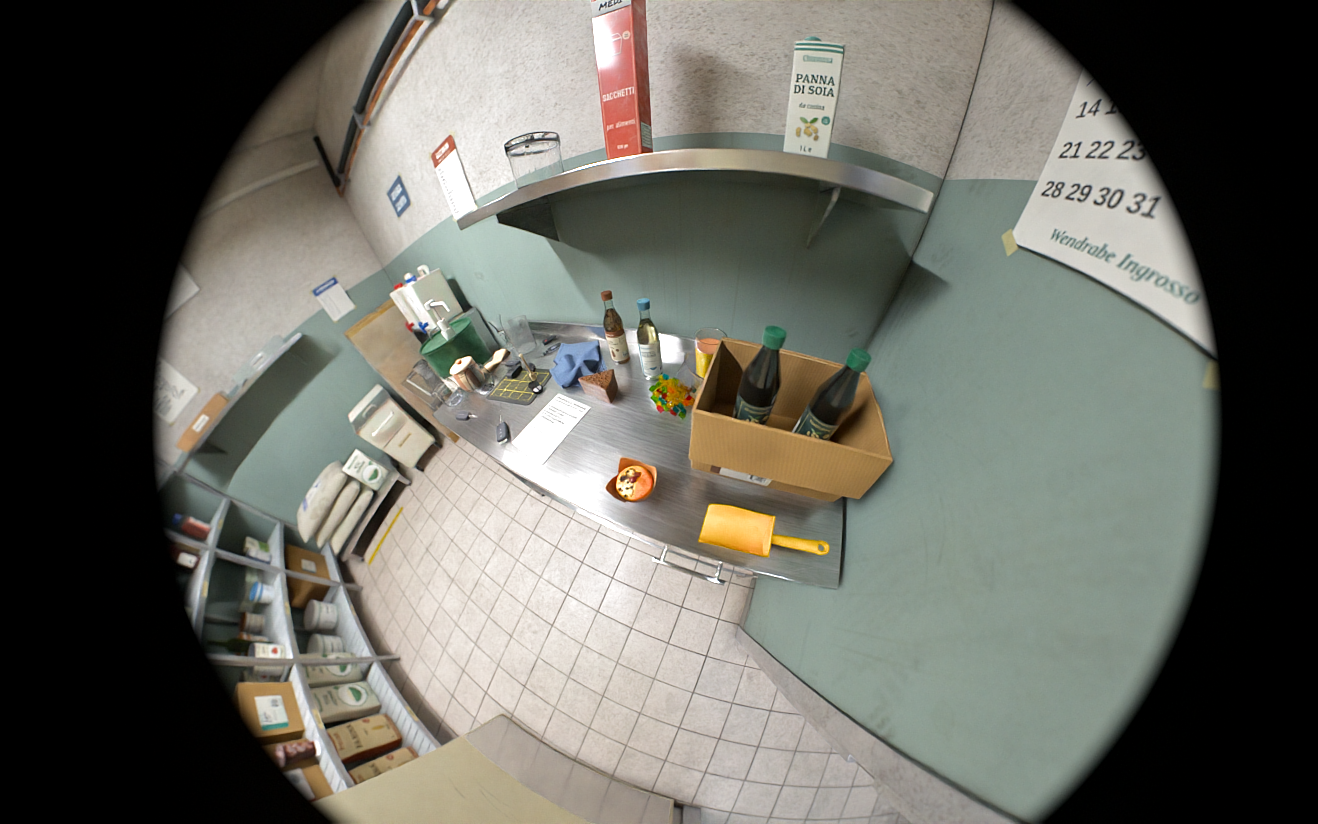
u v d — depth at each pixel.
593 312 0.792
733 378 0.547
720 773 0.438
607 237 0.548
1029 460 0.104
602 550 1.151
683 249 0.528
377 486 1.024
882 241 0.340
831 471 0.334
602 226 0.522
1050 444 0.083
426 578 0.890
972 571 0.134
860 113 0.169
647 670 0.778
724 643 0.861
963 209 0.166
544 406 0.632
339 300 0.635
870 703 0.155
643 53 0.129
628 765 0.459
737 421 0.334
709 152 0.196
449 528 1.128
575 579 1.042
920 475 0.273
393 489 1.242
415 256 0.737
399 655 0.531
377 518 1.054
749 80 0.183
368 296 0.844
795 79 0.121
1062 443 0.071
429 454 1.494
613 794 0.318
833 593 0.388
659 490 0.478
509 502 1.292
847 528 0.442
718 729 0.589
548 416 0.605
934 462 0.249
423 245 0.667
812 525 0.421
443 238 0.624
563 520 1.245
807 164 0.174
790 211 0.376
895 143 0.183
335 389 0.769
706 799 0.346
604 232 0.536
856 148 0.224
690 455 0.406
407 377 0.992
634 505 0.458
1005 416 0.140
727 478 0.494
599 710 0.632
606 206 0.472
